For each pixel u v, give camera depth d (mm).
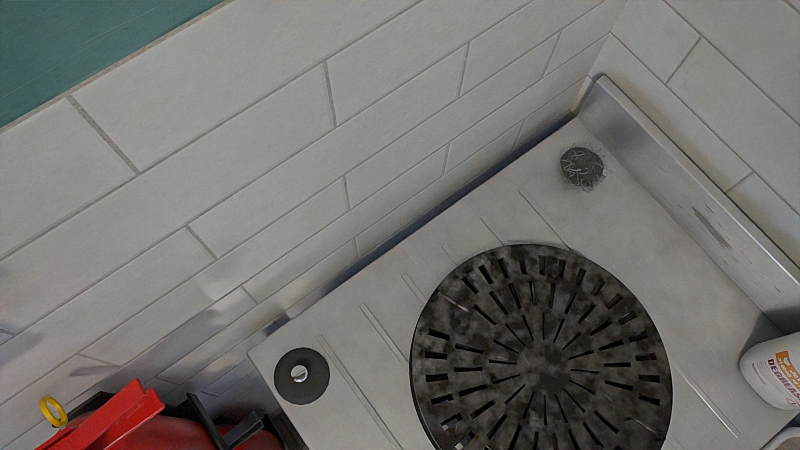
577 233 871
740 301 840
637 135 834
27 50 287
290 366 799
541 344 785
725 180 801
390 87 546
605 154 913
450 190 938
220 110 416
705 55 709
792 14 593
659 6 723
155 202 455
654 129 814
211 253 584
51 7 277
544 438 737
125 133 375
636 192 893
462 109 700
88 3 288
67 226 411
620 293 826
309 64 440
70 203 394
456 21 527
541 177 899
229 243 592
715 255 846
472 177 959
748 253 788
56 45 295
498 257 827
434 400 786
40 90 310
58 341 531
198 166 453
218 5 340
